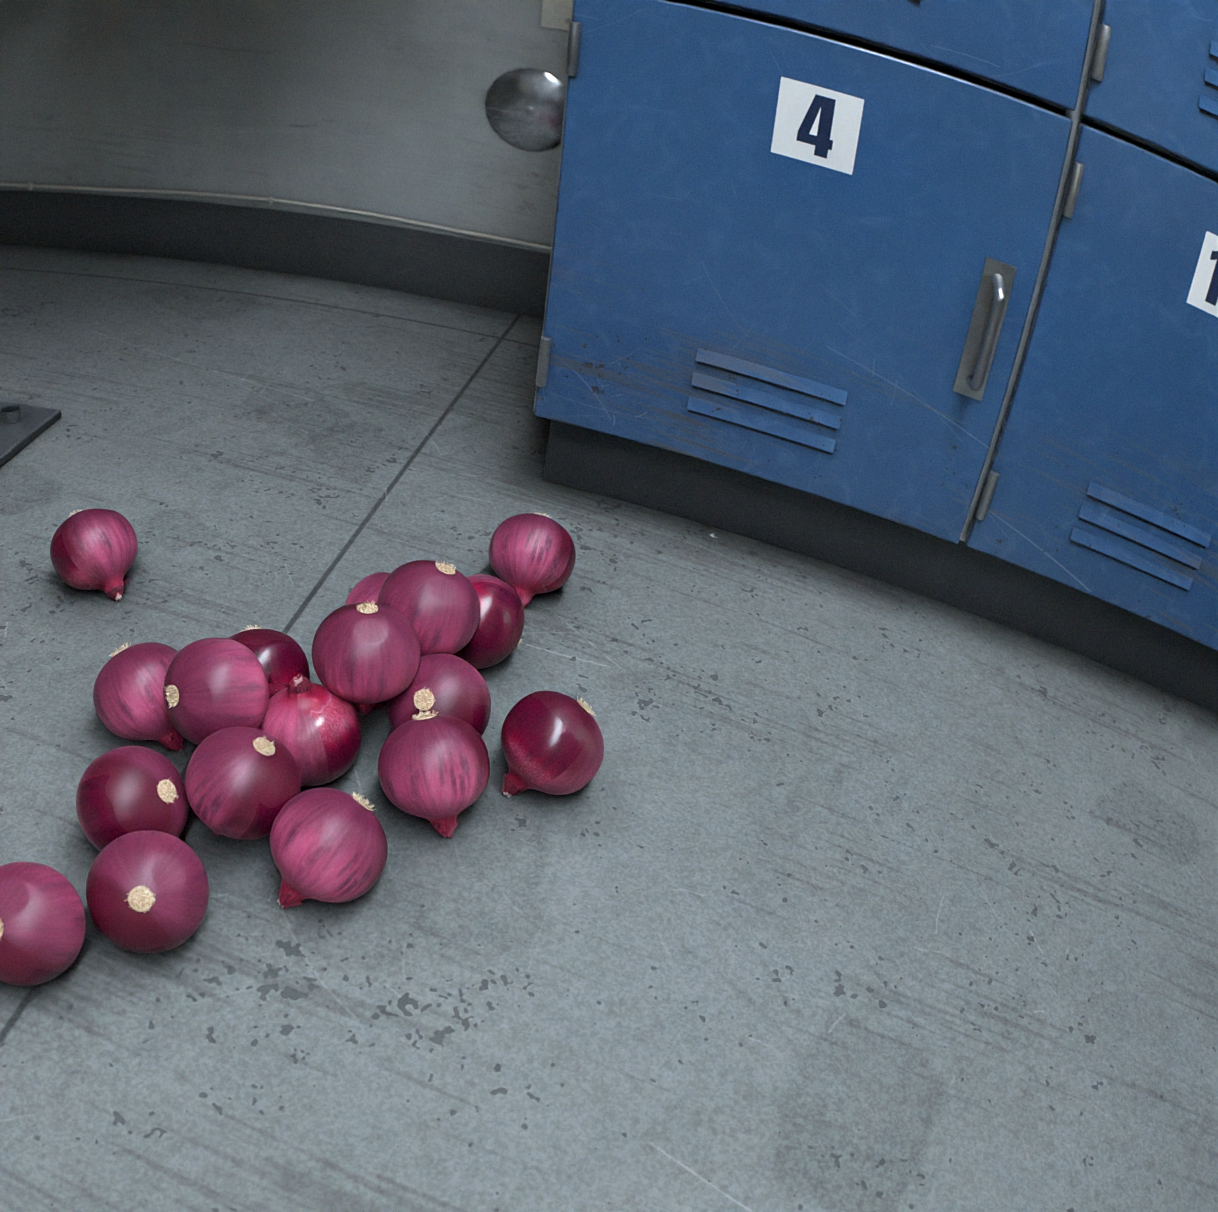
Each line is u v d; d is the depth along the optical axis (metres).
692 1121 0.677
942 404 0.865
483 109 1.315
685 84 0.779
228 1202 0.648
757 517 1.100
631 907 0.792
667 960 0.760
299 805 0.760
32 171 1.625
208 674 0.800
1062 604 0.989
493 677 0.957
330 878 0.749
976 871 0.811
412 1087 0.699
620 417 1.026
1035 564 0.917
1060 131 0.647
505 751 0.843
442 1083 0.701
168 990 0.748
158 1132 0.679
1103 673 0.994
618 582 1.055
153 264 1.639
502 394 1.322
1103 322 0.737
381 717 0.922
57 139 1.570
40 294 1.563
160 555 1.077
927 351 0.840
